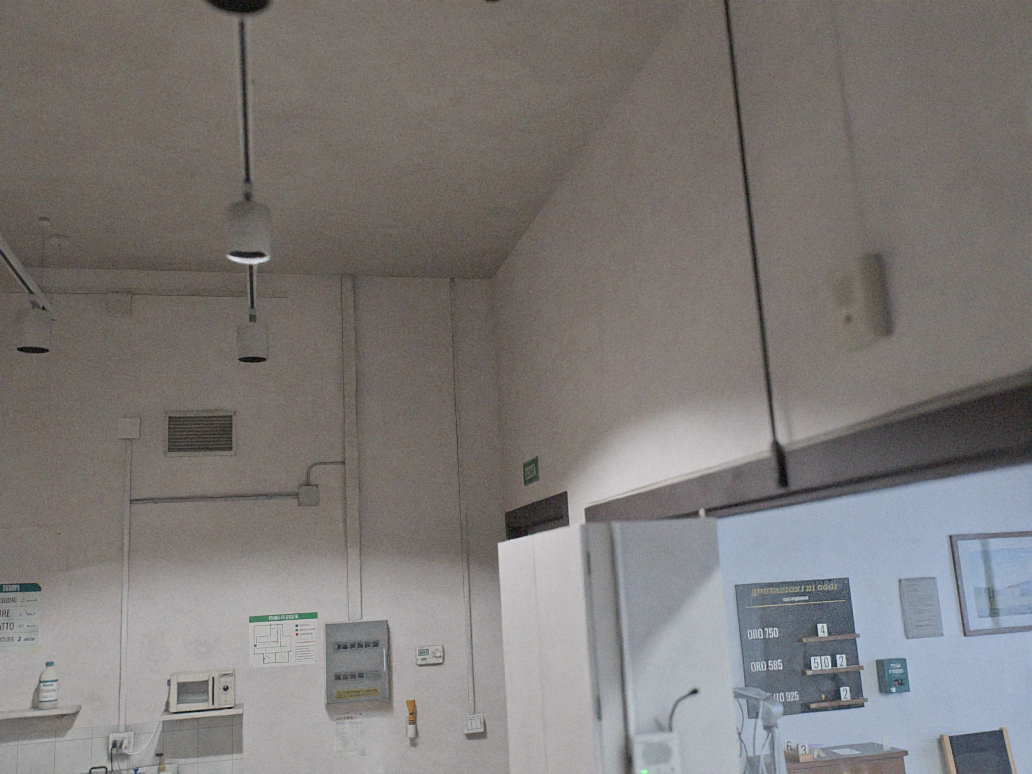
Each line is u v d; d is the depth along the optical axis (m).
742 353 2.507
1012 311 1.605
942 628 5.493
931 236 1.798
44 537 4.416
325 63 3.017
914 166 1.844
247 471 4.706
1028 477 5.872
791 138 2.271
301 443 4.800
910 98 1.854
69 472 4.500
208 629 4.513
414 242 4.617
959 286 1.726
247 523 4.656
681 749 2.446
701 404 2.742
